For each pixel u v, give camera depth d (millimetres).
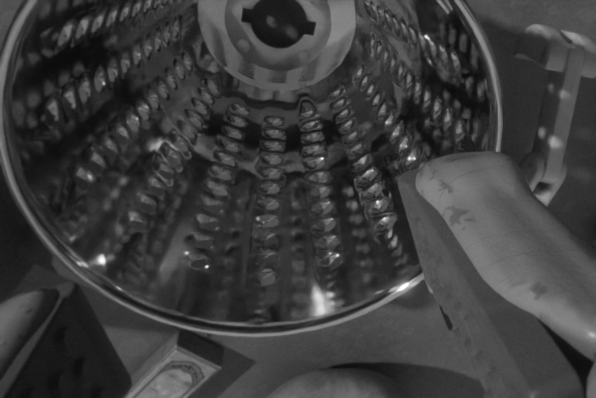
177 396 277
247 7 205
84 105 140
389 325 294
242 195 178
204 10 206
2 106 109
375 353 302
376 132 185
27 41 108
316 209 176
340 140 195
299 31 218
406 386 317
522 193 57
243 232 167
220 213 169
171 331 275
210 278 152
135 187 153
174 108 181
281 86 223
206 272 152
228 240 163
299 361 296
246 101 213
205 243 255
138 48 165
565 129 196
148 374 269
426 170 64
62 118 131
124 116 157
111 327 268
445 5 120
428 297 290
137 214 150
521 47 209
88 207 137
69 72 131
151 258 146
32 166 122
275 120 211
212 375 276
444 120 153
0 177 183
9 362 52
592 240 289
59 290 63
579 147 262
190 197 167
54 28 116
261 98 218
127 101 160
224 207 171
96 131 145
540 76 243
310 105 216
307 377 275
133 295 136
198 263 194
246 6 205
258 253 163
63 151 132
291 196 181
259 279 158
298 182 185
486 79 125
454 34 129
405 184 65
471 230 52
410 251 150
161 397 276
